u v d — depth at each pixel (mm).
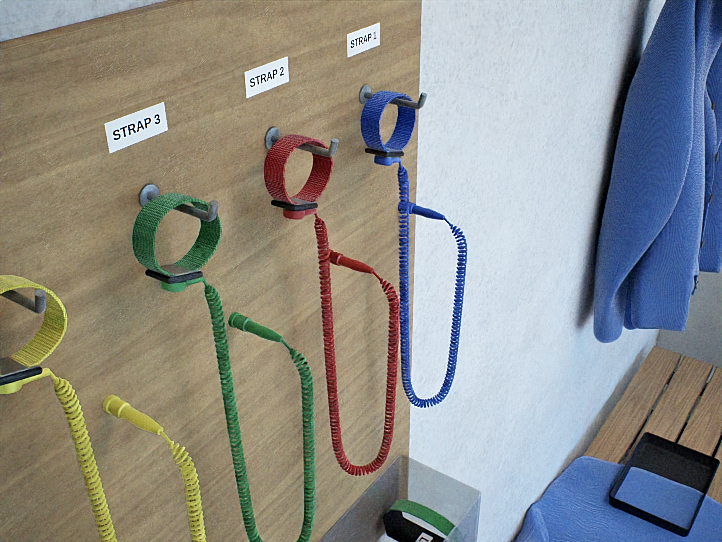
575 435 1933
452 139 936
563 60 1157
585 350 1770
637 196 1423
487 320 1206
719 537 1711
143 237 512
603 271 1541
